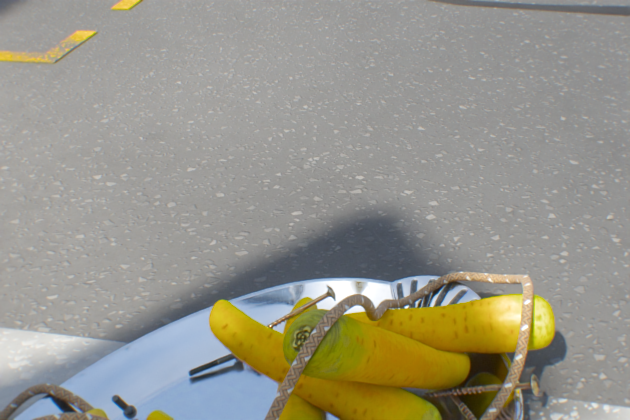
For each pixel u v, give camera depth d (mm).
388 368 500
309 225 794
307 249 759
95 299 713
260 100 1054
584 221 773
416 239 763
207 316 644
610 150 887
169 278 733
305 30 1271
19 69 1194
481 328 565
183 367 622
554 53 1131
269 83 1100
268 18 1329
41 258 772
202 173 896
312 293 664
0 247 793
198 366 617
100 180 896
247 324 533
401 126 967
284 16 1333
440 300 642
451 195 827
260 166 902
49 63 1209
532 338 558
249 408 586
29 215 841
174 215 824
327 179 869
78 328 681
